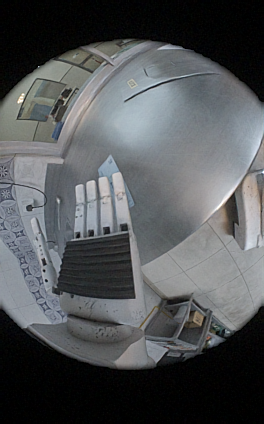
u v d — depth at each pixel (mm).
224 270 677
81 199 135
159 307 1039
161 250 201
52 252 962
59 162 452
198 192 149
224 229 718
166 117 153
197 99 101
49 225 702
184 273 991
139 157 205
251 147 68
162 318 860
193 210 157
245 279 439
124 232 95
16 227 430
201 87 78
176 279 1056
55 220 700
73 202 412
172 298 1092
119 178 133
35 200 477
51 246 930
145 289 1255
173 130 153
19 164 264
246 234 359
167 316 907
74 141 379
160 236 199
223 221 725
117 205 122
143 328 652
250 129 54
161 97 143
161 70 100
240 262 555
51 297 539
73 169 388
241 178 97
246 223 363
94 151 290
